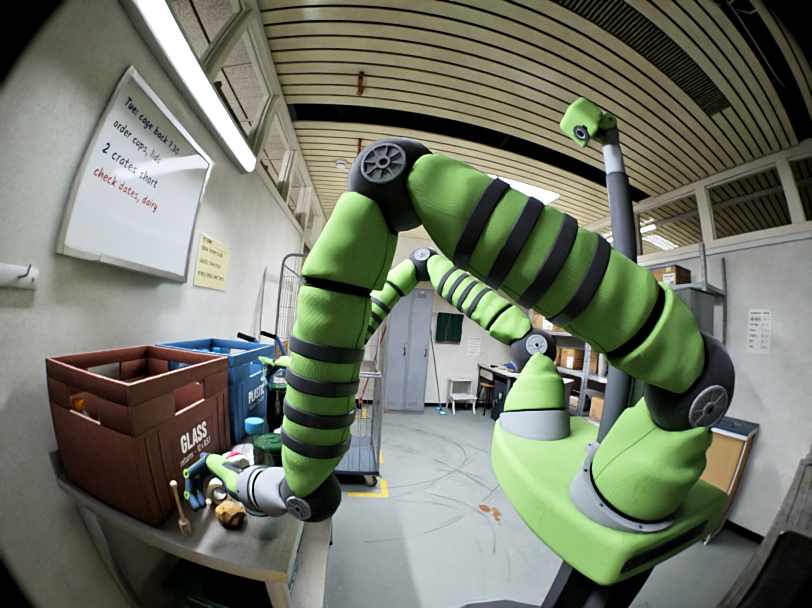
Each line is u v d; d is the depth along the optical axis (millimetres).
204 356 660
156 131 503
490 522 1630
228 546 327
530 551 1291
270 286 1959
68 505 226
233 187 1142
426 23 872
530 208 221
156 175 578
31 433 178
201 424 521
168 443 382
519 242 222
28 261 191
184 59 419
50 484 192
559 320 246
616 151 452
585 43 778
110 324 498
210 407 572
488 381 4791
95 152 305
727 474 888
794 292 679
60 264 294
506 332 688
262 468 334
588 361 2422
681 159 1314
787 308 746
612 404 449
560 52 893
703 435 181
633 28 556
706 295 365
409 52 1078
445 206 235
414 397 4116
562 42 828
